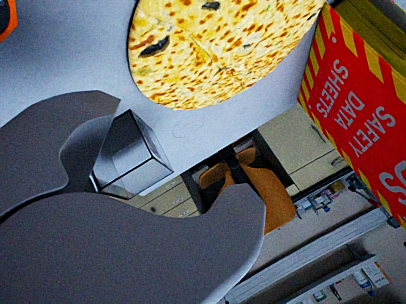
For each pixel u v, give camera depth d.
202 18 0.290
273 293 2.457
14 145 0.091
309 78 0.522
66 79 0.291
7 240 0.071
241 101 0.506
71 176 0.138
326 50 0.432
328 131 0.564
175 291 0.081
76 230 0.080
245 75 0.417
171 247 0.090
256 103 0.542
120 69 0.311
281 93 0.559
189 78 0.359
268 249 2.560
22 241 0.072
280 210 1.498
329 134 0.567
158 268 0.083
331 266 2.425
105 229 0.084
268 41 0.379
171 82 0.349
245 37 0.346
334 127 0.533
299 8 0.355
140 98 0.366
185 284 0.084
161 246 0.089
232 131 0.598
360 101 0.421
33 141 0.095
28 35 0.241
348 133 0.499
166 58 0.314
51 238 0.076
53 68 0.274
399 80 0.339
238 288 2.471
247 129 0.630
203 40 0.317
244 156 1.834
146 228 0.091
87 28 0.257
